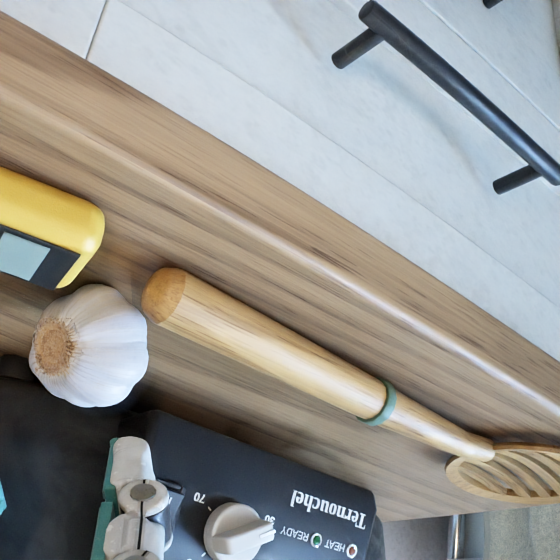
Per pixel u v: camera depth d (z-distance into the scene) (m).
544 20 0.543
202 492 0.368
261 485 0.388
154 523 0.212
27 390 0.374
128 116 0.231
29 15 0.244
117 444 0.238
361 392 0.320
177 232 0.260
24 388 0.375
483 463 0.411
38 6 0.247
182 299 0.269
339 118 0.342
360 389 0.320
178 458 0.363
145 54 0.271
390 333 0.301
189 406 0.424
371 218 0.325
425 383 0.340
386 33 0.314
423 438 0.351
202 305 0.274
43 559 0.344
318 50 0.347
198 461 0.369
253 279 0.280
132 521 0.208
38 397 0.373
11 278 0.314
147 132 0.234
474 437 0.372
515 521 0.762
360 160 0.343
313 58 0.343
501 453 0.390
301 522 0.401
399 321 0.290
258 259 0.267
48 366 0.291
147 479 0.223
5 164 0.239
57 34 0.248
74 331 0.283
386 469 0.472
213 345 0.286
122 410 0.398
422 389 0.346
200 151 0.245
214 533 0.360
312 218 0.270
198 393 0.402
